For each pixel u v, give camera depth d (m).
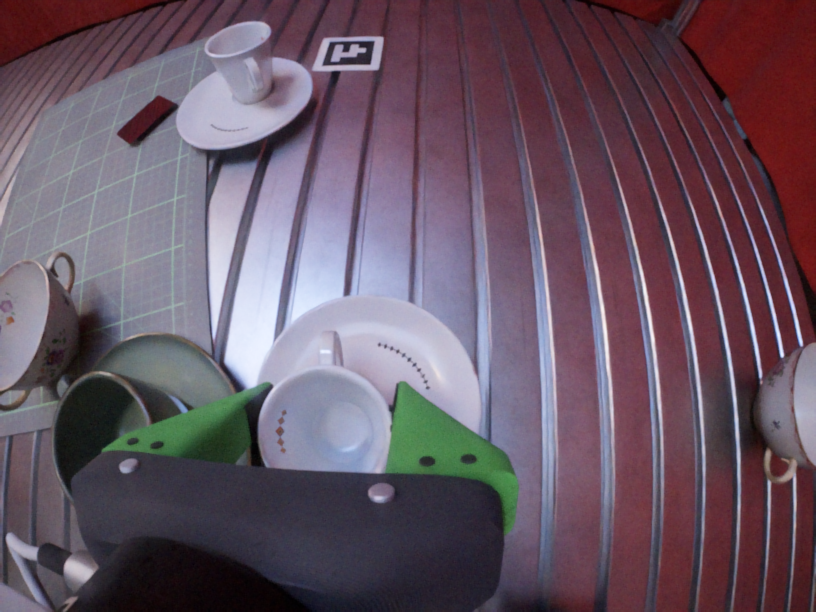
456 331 0.236
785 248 0.278
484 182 0.277
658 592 0.175
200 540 0.053
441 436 0.109
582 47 0.363
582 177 0.285
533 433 0.216
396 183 0.274
